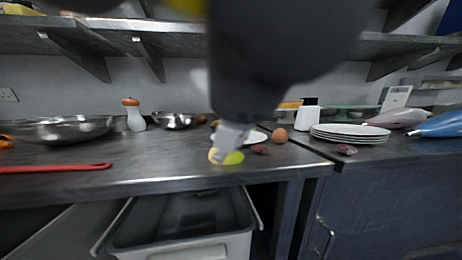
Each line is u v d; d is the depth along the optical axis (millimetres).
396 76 973
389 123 501
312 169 261
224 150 229
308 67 108
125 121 604
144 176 231
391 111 525
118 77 738
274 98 163
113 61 709
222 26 82
